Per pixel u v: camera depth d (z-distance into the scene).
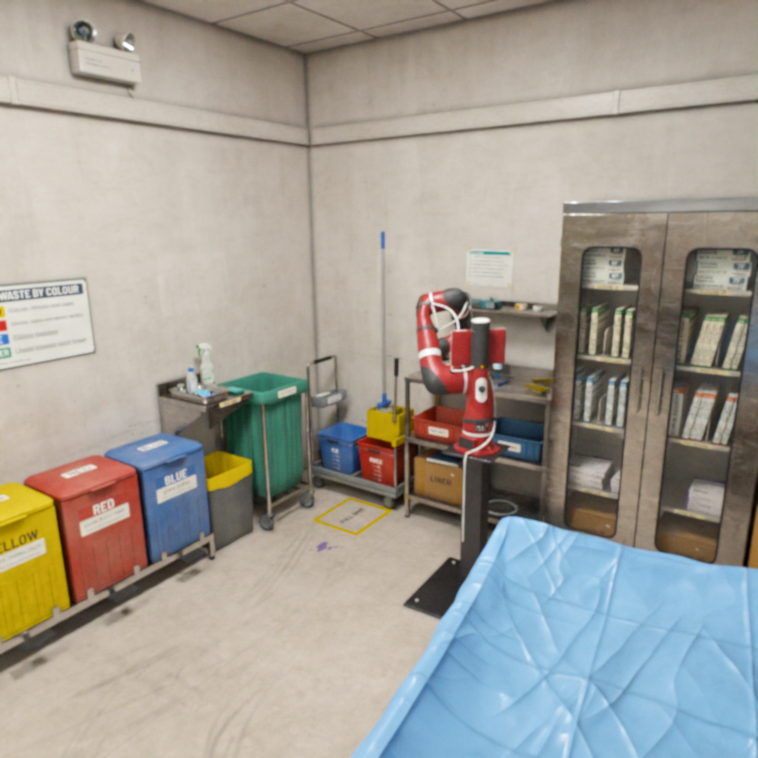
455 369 2.798
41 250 2.825
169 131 3.292
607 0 2.986
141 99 3.134
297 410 3.815
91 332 3.069
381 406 3.934
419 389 4.100
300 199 4.196
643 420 2.859
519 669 1.293
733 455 2.673
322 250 4.317
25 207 2.743
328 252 4.291
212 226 3.611
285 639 2.754
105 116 2.962
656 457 2.861
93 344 3.086
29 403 2.872
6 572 2.487
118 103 2.986
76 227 2.945
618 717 1.166
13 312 2.751
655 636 1.365
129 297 3.227
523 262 3.506
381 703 2.383
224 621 2.884
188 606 2.999
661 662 1.290
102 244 3.065
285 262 4.157
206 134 3.490
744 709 1.165
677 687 1.219
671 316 2.696
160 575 3.266
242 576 3.249
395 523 3.800
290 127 3.965
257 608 2.978
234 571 3.296
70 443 3.065
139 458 3.021
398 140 3.794
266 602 3.024
